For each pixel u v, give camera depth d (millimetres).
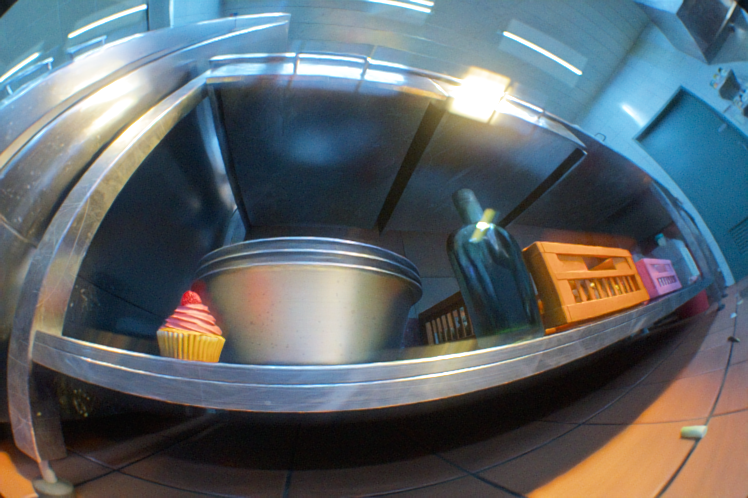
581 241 1286
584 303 239
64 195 143
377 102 406
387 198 793
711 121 688
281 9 1152
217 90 323
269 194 629
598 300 248
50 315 90
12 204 70
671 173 1378
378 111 426
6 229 66
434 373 134
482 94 467
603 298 254
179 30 202
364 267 289
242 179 560
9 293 69
